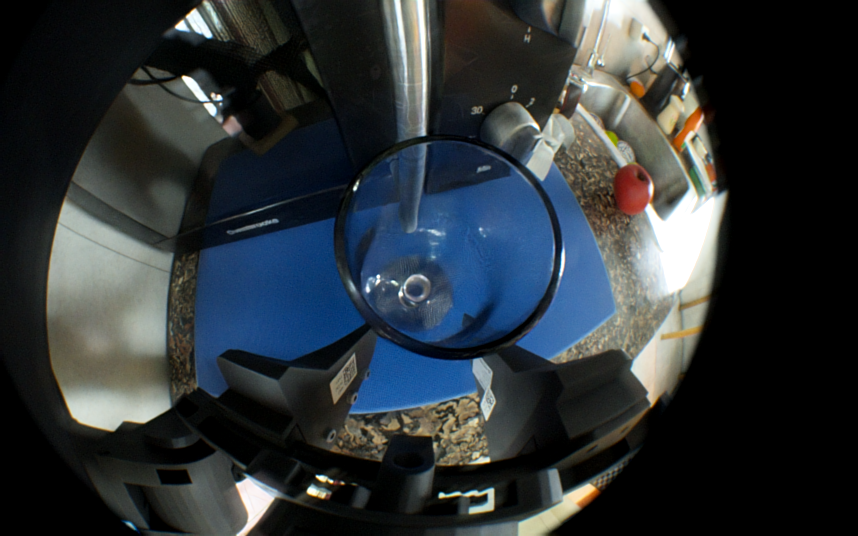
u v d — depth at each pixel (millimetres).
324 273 200
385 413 130
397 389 136
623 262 103
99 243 150
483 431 97
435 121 113
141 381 142
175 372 183
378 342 160
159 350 193
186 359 189
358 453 115
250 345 182
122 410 91
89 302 117
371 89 91
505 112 94
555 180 171
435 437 108
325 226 222
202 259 246
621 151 247
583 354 91
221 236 205
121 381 114
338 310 181
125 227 156
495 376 52
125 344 146
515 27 53
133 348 155
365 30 64
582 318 106
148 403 132
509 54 67
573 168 171
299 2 50
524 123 87
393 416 128
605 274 109
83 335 93
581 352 93
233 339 189
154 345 189
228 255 239
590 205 146
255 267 221
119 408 89
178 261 263
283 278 208
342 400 68
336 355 72
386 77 85
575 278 126
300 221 199
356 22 61
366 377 83
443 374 133
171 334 210
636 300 76
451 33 63
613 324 85
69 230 107
